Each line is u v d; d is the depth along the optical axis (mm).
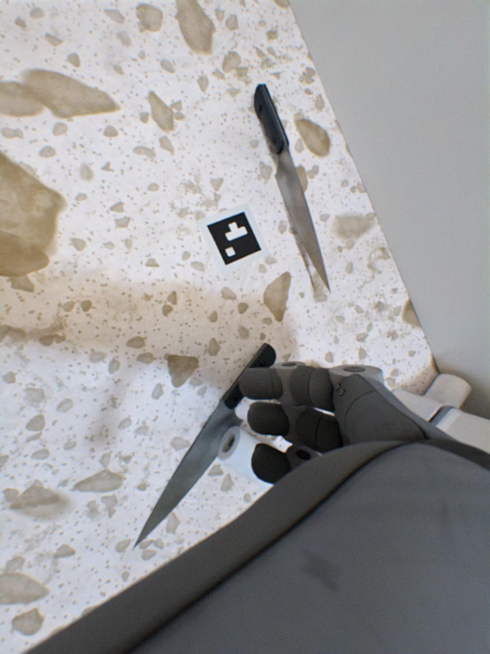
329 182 336
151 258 265
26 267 231
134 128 262
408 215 316
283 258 312
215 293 285
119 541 249
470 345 325
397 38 243
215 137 289
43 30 239
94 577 242
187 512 270
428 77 236
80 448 241
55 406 235
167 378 267
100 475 246
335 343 333
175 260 272
